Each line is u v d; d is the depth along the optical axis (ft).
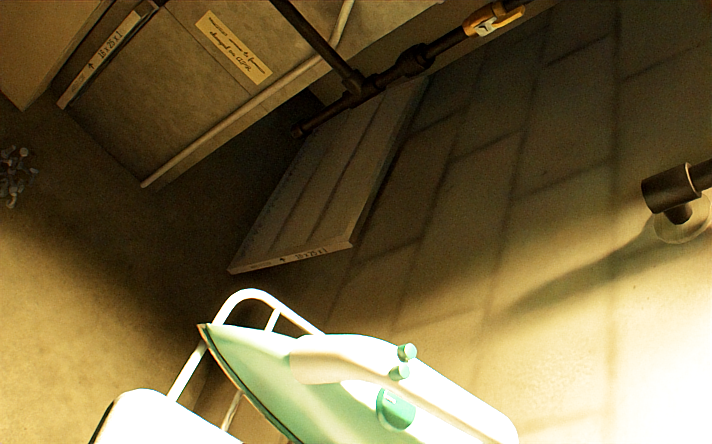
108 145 3.622
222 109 3.350
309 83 3.196
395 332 2.900
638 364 1.999
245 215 4.548
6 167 2.943
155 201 3.877
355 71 2.953
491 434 1.464
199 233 4.105
